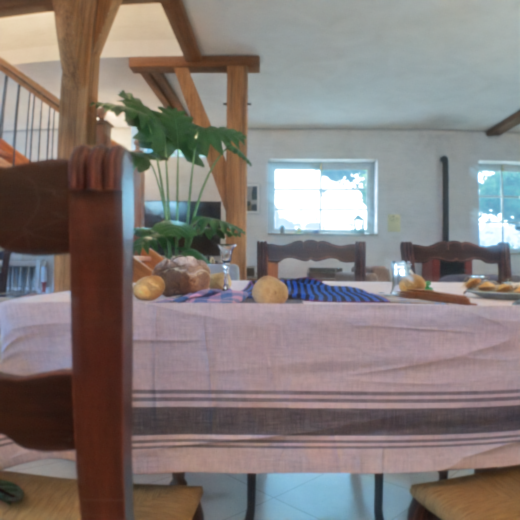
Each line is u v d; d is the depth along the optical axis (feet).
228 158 13.434
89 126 9.160
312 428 2.611
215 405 2.616
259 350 2.589
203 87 16.104
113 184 1.179
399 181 20.821
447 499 2.435
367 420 2.610
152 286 3.647
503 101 16.850
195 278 3.924
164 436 2.593
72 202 1.216
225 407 2.615
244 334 2.577
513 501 2.335
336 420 2.611
